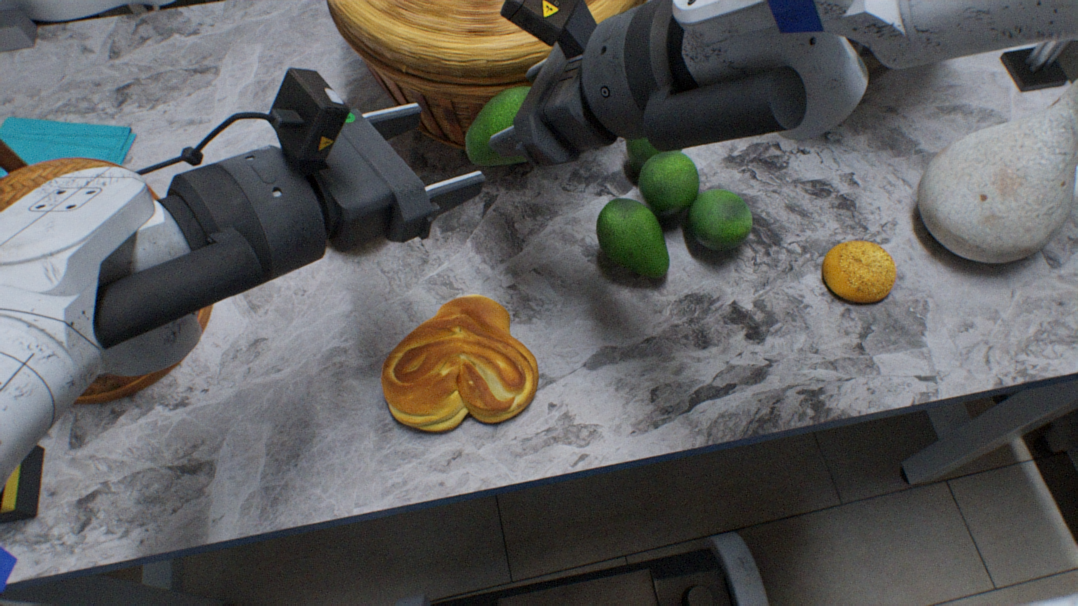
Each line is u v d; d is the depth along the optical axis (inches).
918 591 52.22
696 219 30.60
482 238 32.89
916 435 57.29
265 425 29.06
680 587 44.59
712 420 29.08
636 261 30.43
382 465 28.33
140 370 18.55
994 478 55.77
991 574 52.71
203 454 28.55
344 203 20.28
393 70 27.69
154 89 36.86
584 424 29.03
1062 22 12.03
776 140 35.29
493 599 45.12
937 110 36.08
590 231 33.03
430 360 28.15
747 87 15.92
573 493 55.38
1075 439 49.43
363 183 20.89
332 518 27.44
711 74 17.39
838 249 31.41
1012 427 42.39
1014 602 51.87
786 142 35.23
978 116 35.90
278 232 19.13
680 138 17.72
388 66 27.77
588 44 19.96
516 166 34.66
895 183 34.14
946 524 54.27
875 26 13.92
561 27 19.10
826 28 14.50
